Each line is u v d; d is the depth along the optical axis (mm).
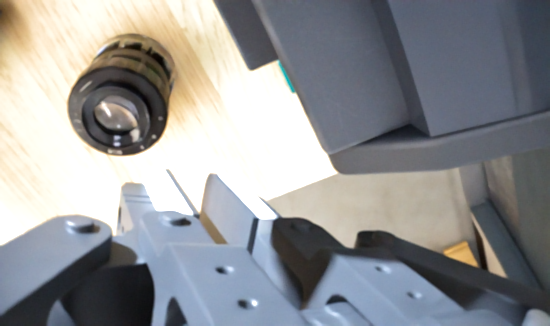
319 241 102
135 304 88
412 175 1535
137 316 89
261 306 61
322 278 85
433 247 1729
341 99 208
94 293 81
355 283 76
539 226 1121
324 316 74
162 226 92
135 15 303
